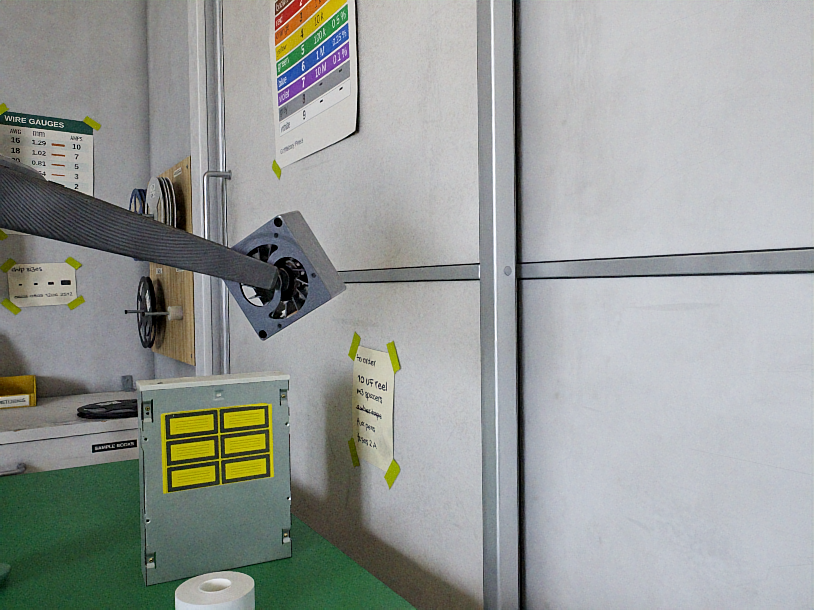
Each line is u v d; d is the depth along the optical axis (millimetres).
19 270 1669
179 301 1539
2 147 1646
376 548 869
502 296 646
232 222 1323
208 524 684
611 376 586
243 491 700
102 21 1763
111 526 827
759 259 470
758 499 478
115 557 731
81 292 1745
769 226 466
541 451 662
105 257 1774
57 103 1710
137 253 292
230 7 1300
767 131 466
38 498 943
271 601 623
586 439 613
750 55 475
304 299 329
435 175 736
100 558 729
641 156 554
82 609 613
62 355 1724
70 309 1731
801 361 450
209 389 682
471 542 699
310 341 1026
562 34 625
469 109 683
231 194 1324
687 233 520
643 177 553
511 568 657
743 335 484
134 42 1805
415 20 761
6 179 266
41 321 1697
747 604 487
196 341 1412
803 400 450
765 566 475
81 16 1736
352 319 908
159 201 1450
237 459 696
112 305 1785
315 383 1014
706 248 507
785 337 459
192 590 560
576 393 621
